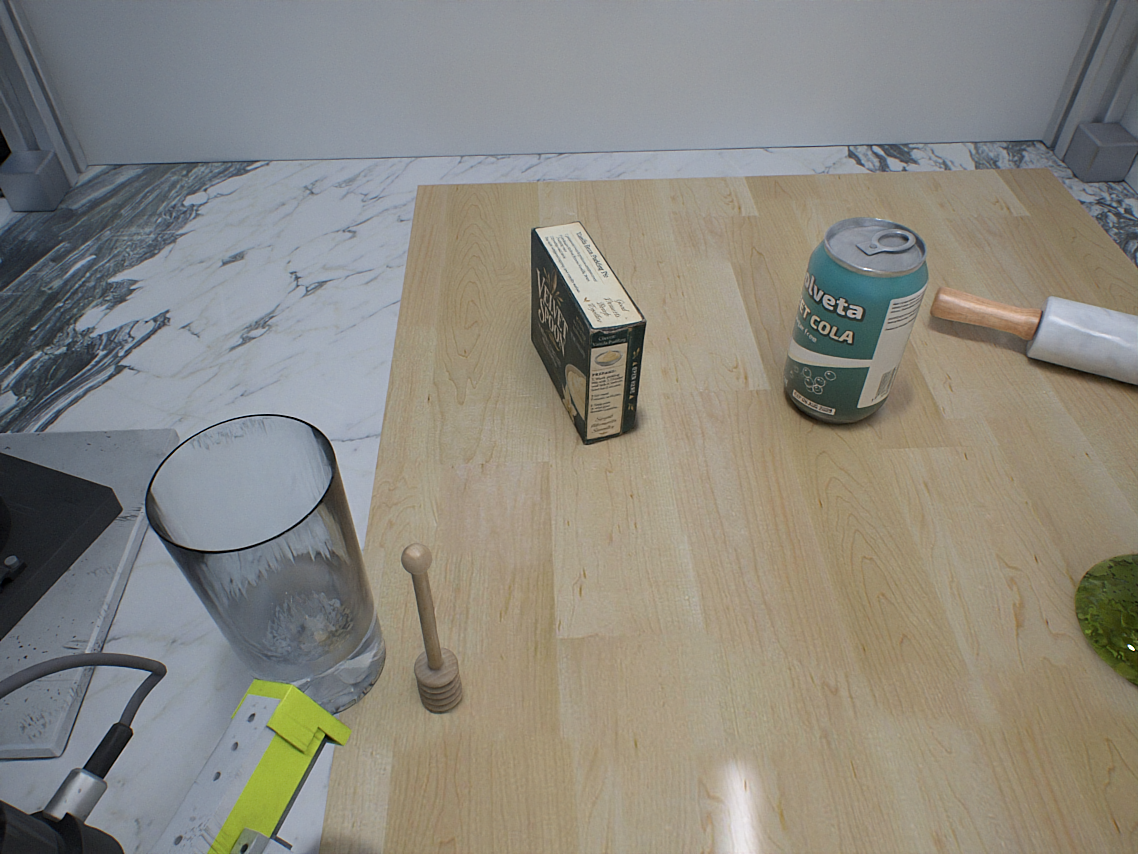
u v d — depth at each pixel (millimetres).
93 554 470
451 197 751
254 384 584
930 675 425
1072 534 486
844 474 520
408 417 558
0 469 494
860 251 486
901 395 568
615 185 763
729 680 425
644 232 709
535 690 422
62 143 754
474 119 782
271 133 784
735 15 727
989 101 787
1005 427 546
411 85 758
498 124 786
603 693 420
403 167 792
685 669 429
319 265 682
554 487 514
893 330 490
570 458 531
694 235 705
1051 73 771
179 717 415
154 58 735
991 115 797
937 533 487
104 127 775
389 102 768
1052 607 452
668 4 719
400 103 769
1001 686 421
